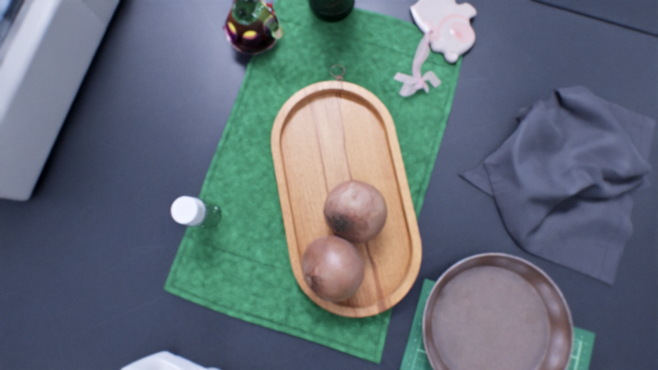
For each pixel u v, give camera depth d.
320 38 0.529
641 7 0.533
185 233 0.484
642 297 0.463
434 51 0.518
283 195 0.467
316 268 0.399
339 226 0.416
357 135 0.493
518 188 0.463
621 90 0.511
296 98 0.489
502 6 0.537
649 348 0.452
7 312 0.475
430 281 0.469
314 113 0.500
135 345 0.465
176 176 0.502
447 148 0.502
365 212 0.407
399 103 0.510
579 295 0.465
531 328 0.452
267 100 0.514
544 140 0.482
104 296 0.476
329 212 0.424
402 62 0.520
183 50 0.534
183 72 0.528
